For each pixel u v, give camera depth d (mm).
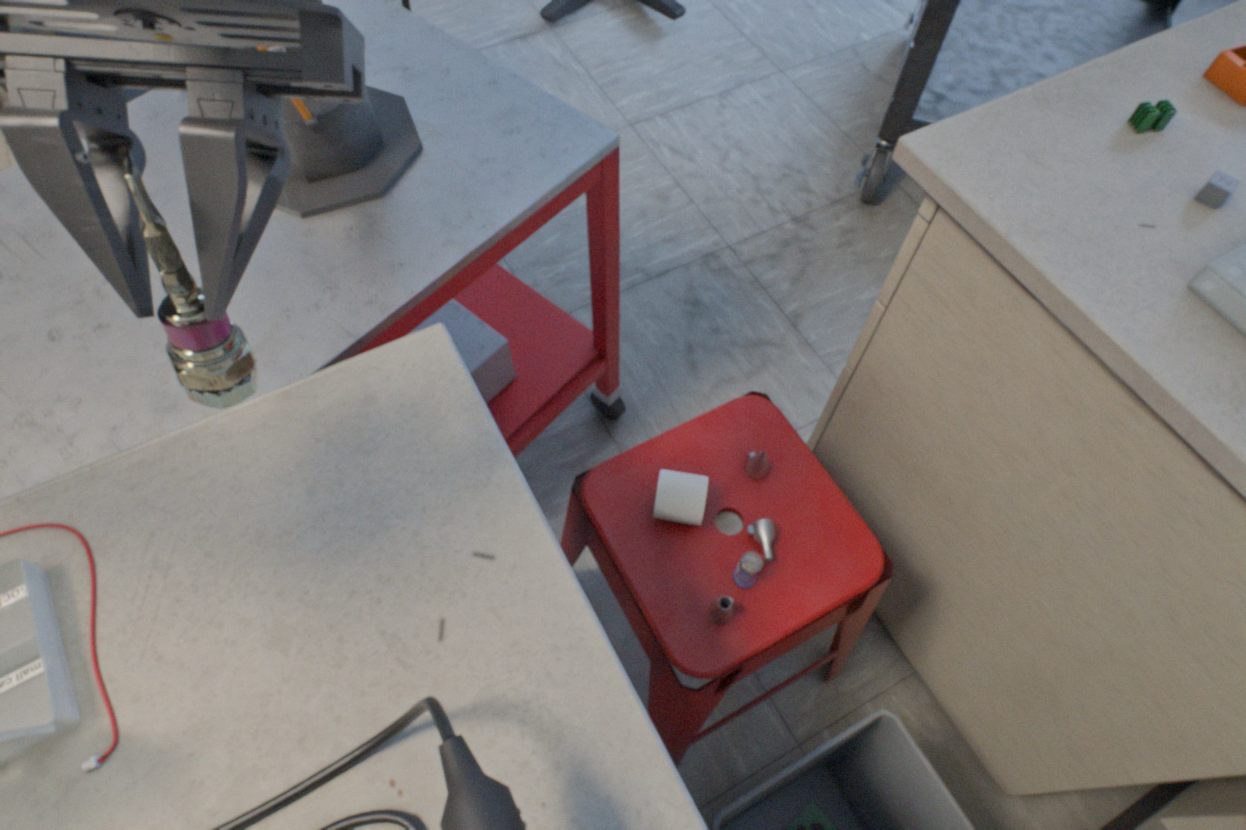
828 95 1848
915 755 821
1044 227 617
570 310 1499
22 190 778
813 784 1066
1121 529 656
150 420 640
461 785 318
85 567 462
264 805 391
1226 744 652
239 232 294
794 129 1782
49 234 747
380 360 543
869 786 965
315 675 431
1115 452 627
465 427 515
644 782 404
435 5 2023
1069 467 681
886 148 1563
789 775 846
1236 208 630
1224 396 534
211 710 421
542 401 1134
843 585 747
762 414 847
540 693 427
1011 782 1017
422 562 466
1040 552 765
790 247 1591
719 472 810
